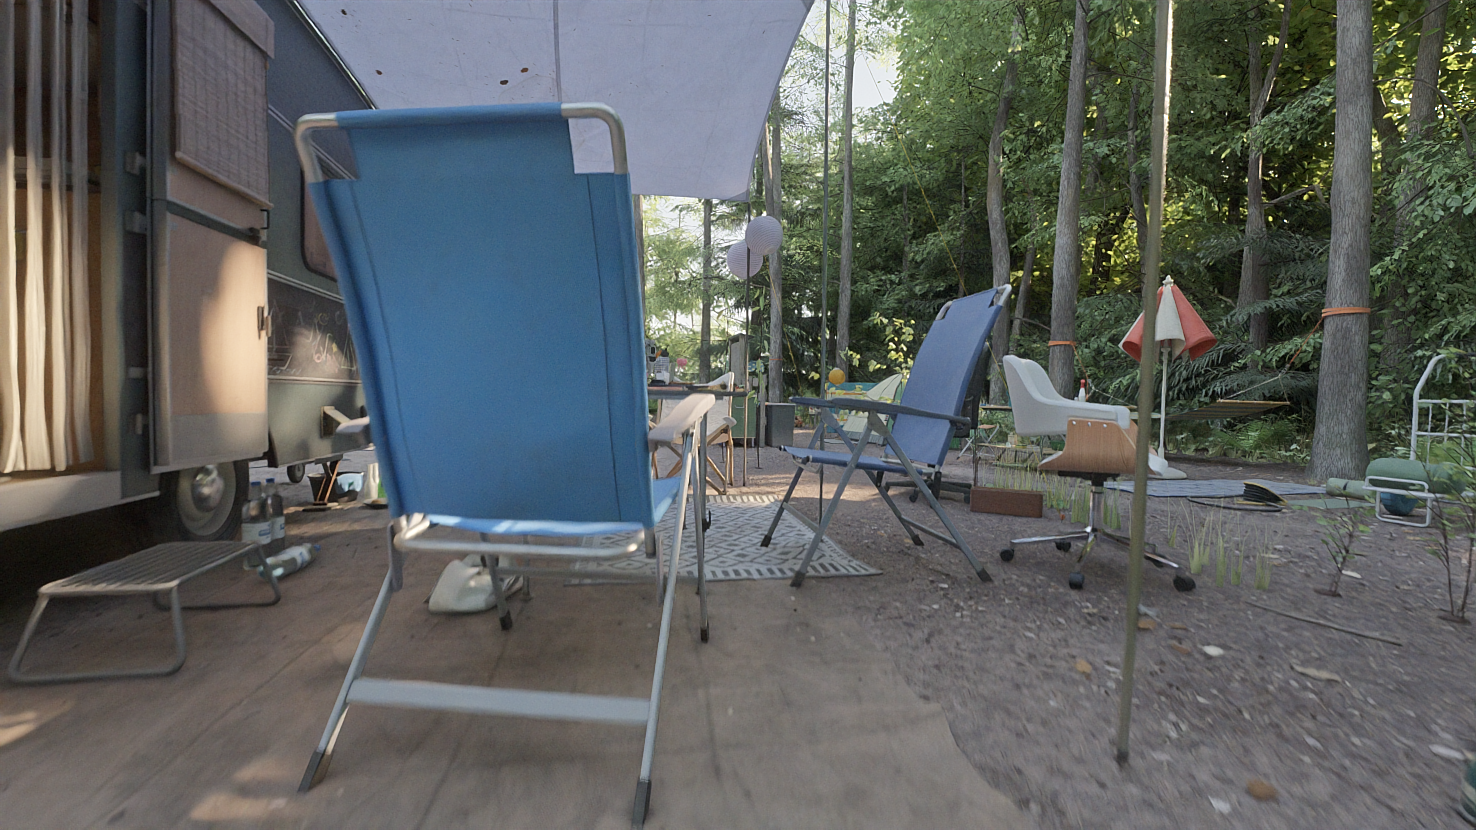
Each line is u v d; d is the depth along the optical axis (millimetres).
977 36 11715
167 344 1916
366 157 959
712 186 4273
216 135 2093
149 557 1662
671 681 1455
